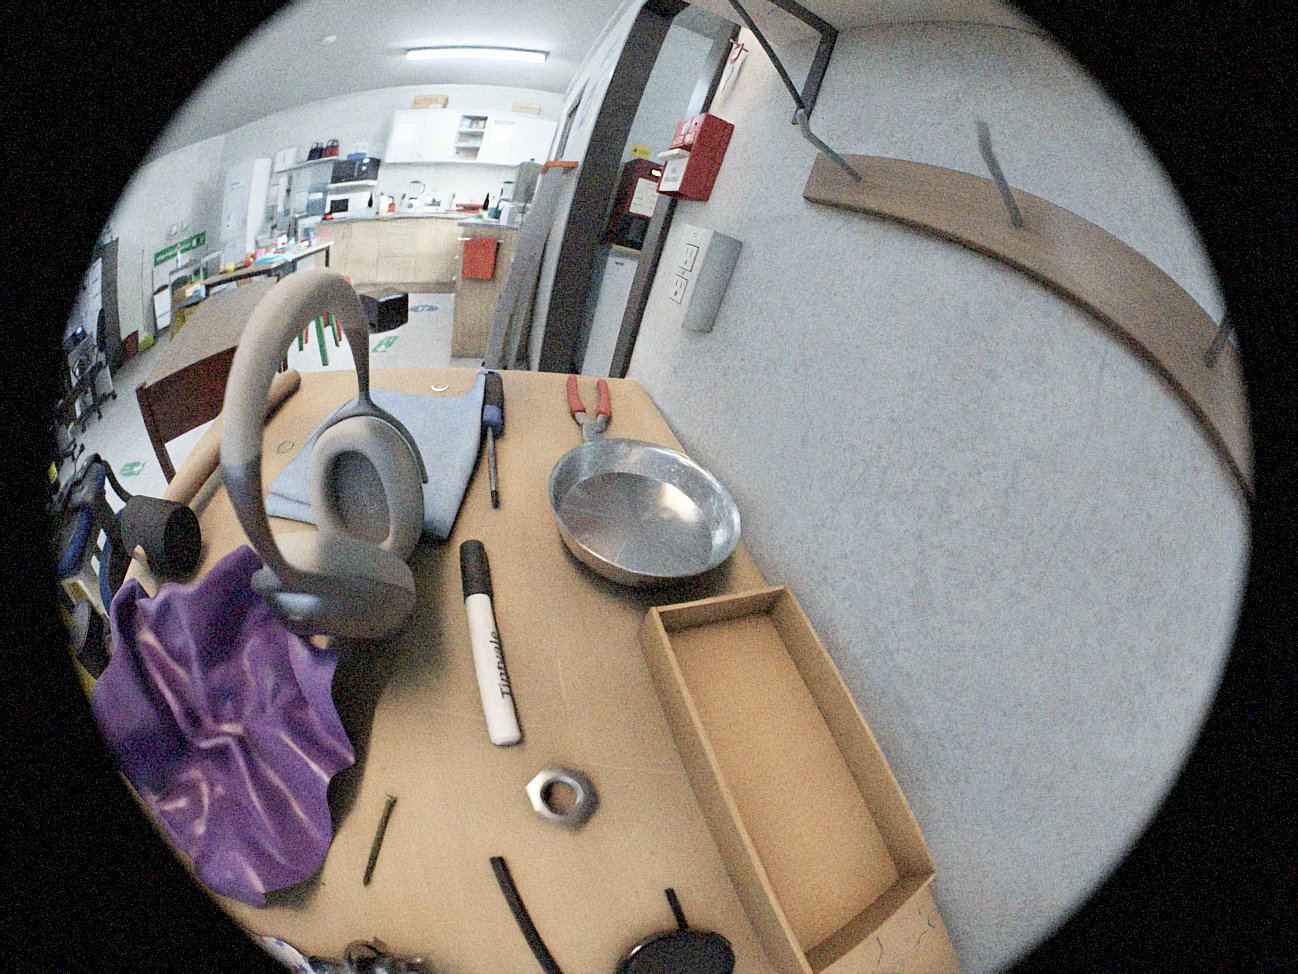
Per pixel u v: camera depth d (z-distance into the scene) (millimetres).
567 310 1511
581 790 136
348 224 2244
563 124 2332
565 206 1418
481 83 1998
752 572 306
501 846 110
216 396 409
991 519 150
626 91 892
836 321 248
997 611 140
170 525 97
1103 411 81
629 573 229
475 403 330
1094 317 75
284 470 218
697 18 859
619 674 208
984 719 130
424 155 2264
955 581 169
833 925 83
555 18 925
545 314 1671
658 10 590
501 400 364
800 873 117
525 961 58
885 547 219
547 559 260
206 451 162
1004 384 138
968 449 163
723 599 231
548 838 121
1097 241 51
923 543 192
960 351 161
